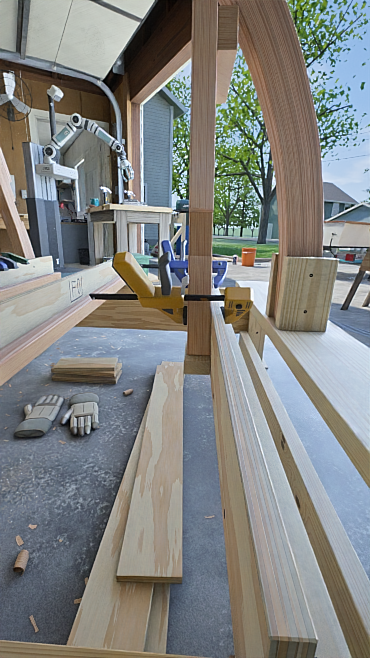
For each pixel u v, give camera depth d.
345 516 0.786
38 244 2.935
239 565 0.195
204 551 0.689
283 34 0.630
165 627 0.540
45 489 0.838
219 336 0.458
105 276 1.366
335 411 0.438
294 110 0.670
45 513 0.768
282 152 0.696
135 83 3.519
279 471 0.318
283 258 0.801
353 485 0.885
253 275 5.185
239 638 0.190
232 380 0.323
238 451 0.219
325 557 0.528
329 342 0.711
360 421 0.411
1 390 1.332
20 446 0.998
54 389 1.354
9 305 0.646
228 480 0.264
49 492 0.829
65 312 0.892
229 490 0.256
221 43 0.573
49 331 0.740
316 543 0.567
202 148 0.577
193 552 0.686
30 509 0.778
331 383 0.514
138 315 1.623
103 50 2.975
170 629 0.553
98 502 0.804
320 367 0.575
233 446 0.235
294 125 0.679
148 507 0.727
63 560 0.661
